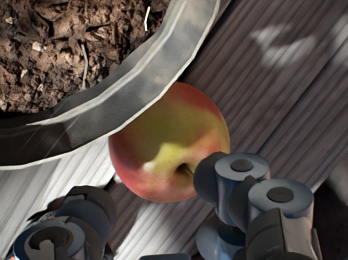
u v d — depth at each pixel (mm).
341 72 416
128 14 186
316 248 214
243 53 352
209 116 299
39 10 174
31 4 172
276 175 467
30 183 336
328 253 527
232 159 249
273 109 405
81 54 190
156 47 199
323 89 419
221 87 363
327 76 411
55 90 196
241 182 236
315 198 542
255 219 217
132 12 187
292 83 396
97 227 250
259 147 428
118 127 197
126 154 296
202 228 267
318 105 430
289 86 397
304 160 473
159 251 455
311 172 492
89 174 355
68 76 193
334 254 523
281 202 220
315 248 214
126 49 197
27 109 195
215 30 331
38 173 333
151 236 435
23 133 195
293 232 209
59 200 358
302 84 403
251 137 415
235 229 258
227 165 246
